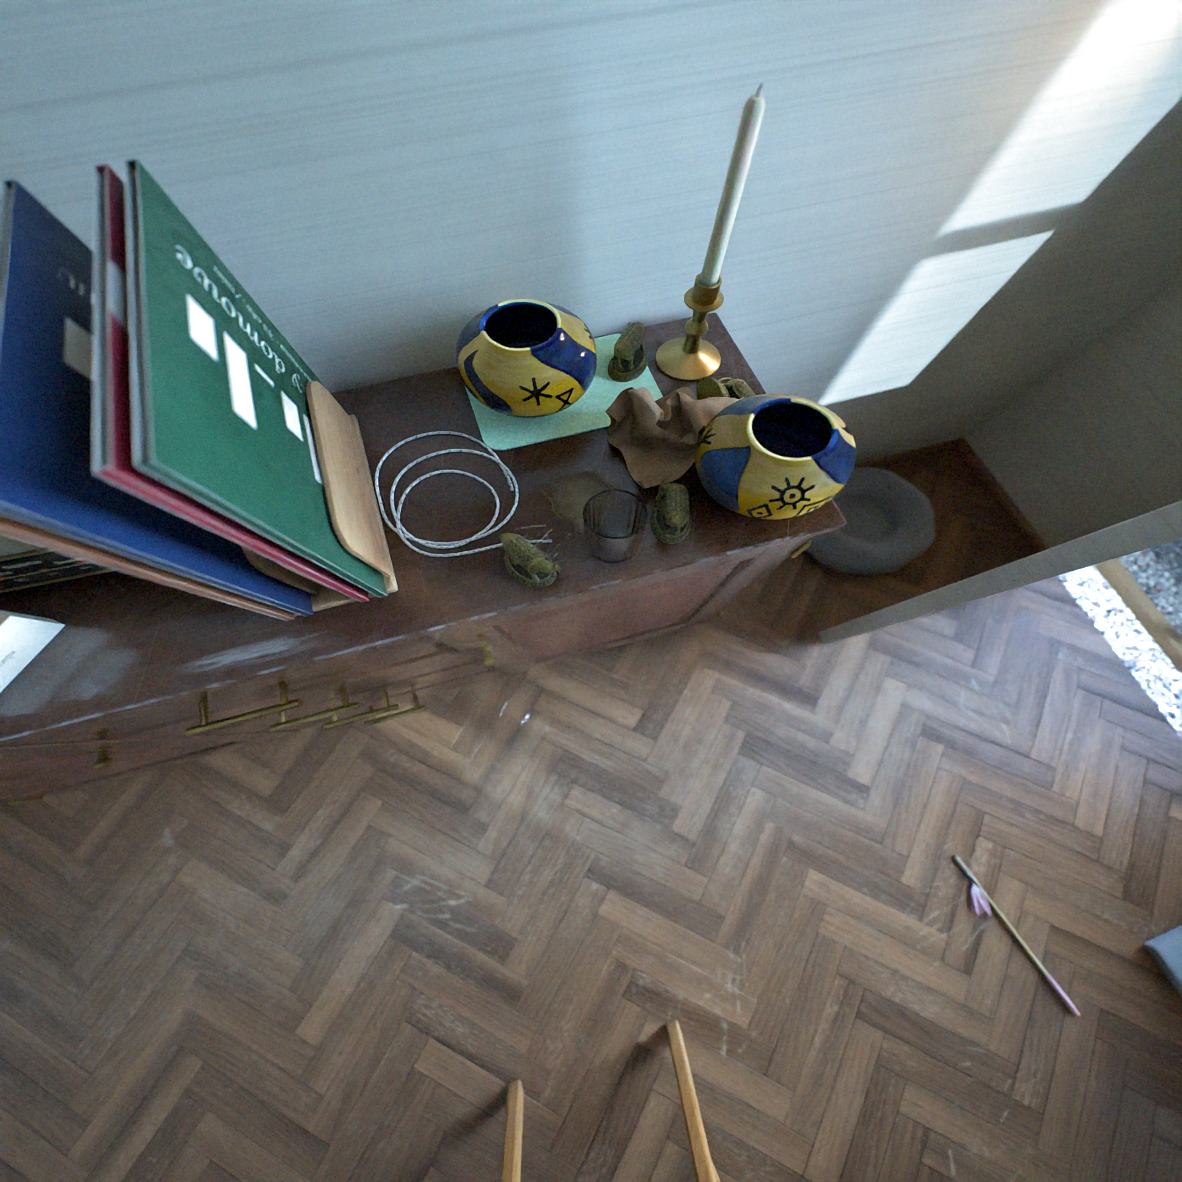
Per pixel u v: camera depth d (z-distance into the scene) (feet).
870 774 4.197
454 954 3.763
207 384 1.123
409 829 4.076
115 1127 3.420
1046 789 4.143
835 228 2.200
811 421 1.889
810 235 2.200
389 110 1.392
